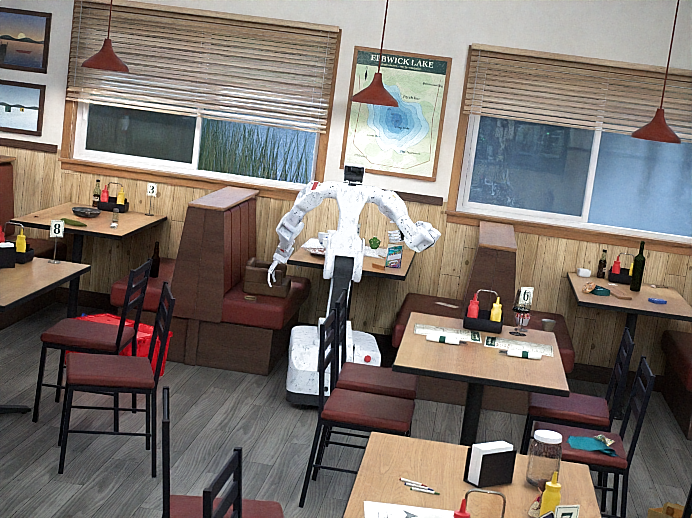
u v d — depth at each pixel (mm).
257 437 6402
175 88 8524
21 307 8231
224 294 7701
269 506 4174
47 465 5610
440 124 8391
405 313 7820
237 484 3560
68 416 5490
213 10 8478
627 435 7314
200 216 7492
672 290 8225
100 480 5508
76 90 8617
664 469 6731
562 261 8455
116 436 6135
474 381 5185
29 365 7201
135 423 6378
